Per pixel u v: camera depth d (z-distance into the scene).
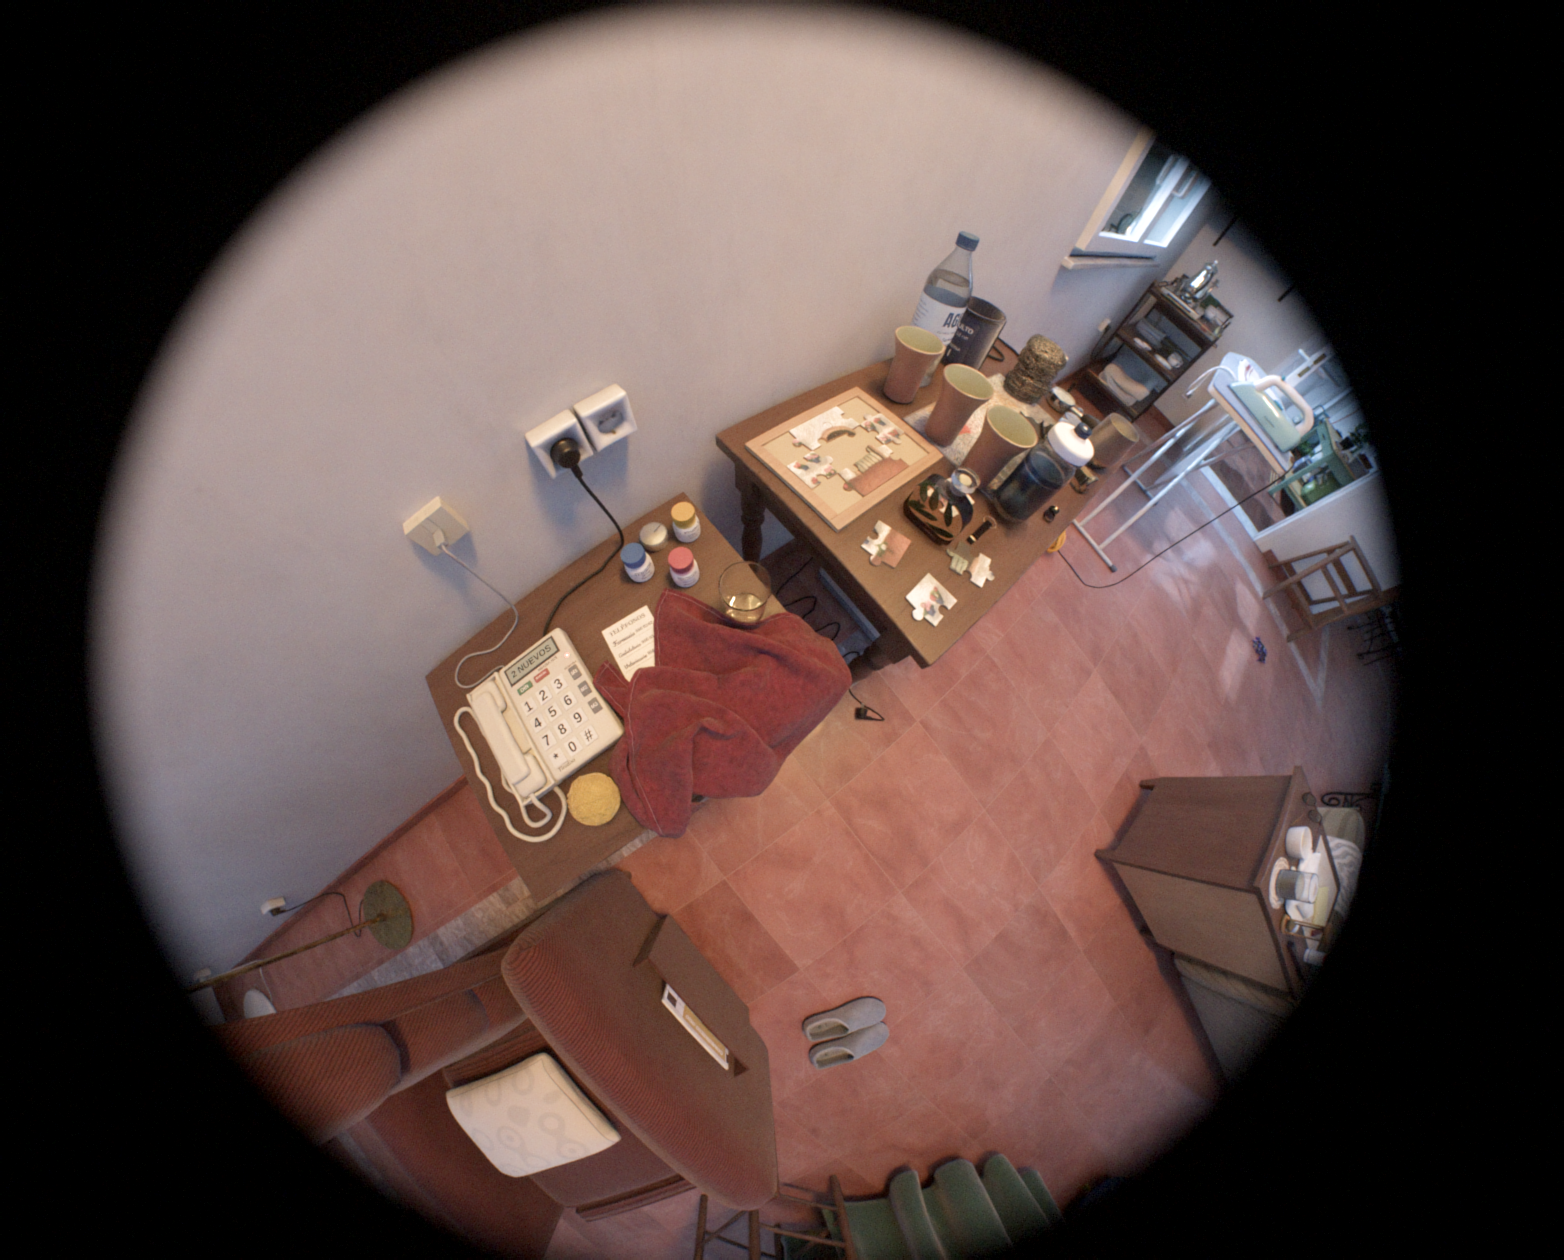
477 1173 0.339
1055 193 0.383
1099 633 1.234
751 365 0.506
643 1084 0.403
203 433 0.129
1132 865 0.821
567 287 0.268
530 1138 0.362
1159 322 1.205
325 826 0.647
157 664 0.178
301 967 0.807
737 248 0.321
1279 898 0.389
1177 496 1.485
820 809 1.076
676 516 0.560
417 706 0.625
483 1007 0.408
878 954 0.946
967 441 0.569
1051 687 1.174
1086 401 1.661
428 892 0.966
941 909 0.980
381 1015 0.265
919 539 0.511
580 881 1.007
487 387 0.304
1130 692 1.165
